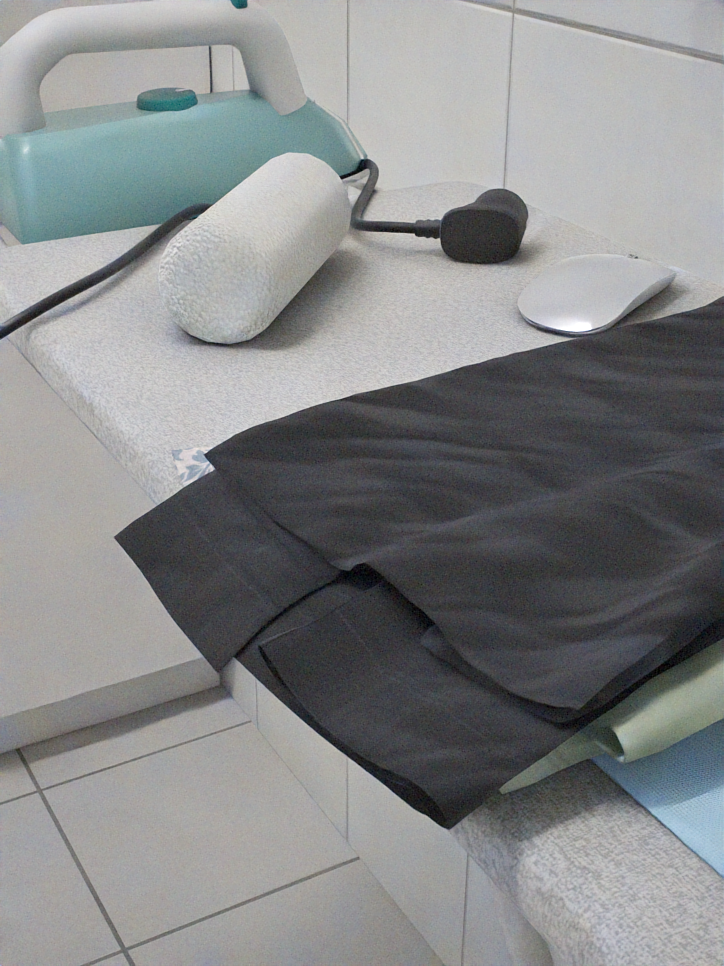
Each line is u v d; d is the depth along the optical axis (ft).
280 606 1.547
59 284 2.571
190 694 6.229
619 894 1.178
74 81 4.620
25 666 5.480
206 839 5.384
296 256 2.327
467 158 3.557
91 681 5.671
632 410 1.869
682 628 1.283
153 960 4.834
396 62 3.758
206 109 3.031
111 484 5.333
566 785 1.305
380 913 5.039
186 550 1.668
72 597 5.457
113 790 5.639
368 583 1.555
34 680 5.529
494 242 2.656
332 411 1.809
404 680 1.381
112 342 2.311
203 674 6.208
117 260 2.589
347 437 1.774
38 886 5.152
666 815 1.261
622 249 2.779
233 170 3.058
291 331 2.361
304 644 1.424
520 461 1.737
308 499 1.673
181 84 4.811
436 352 2.279
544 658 1.337
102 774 5.729
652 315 2.440
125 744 5.907
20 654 5.445
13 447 5.061
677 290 2.560
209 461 1.767
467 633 1.377
